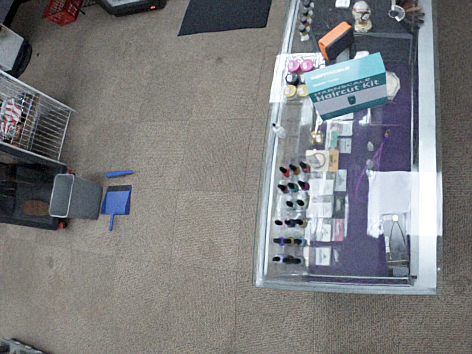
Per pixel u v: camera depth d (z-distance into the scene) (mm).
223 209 1996
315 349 1801
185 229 1963
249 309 1852
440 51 2259
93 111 2176
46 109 2060
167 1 2421
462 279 1901
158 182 2037
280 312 1851
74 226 1952
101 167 2063
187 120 2144
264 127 2126
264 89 2193
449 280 1900
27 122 1712
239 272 1904
